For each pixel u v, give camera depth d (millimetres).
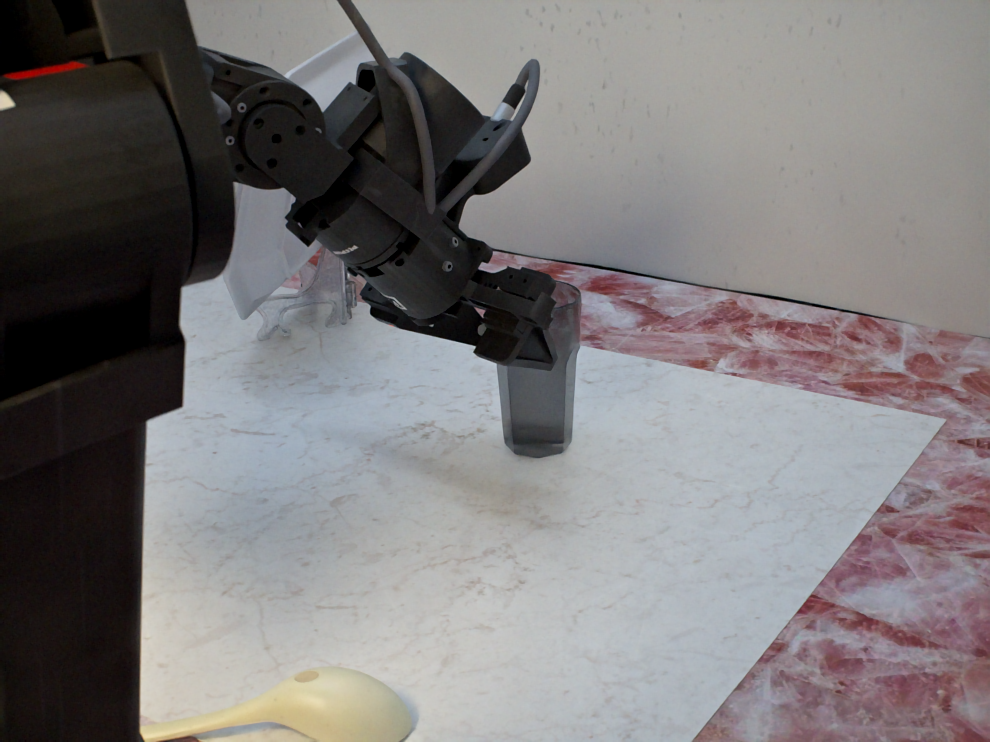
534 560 896
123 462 393
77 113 335
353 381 1149
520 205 1401
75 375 352
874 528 921
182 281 361
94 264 339
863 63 1183
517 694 770
